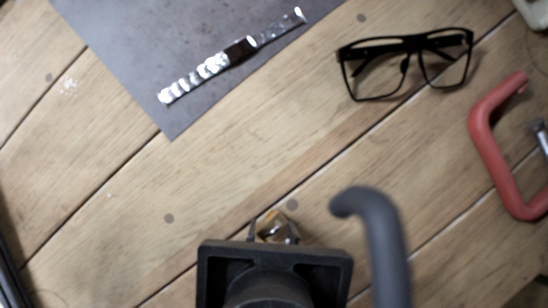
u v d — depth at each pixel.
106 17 0.303
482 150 0.242
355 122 0.278
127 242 0.353
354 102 0.274
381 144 0.277
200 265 0.199
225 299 0.200
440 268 0.286
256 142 0.303
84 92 0.327
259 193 0.313
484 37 0.229
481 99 0.232
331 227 0.304
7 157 0.365
